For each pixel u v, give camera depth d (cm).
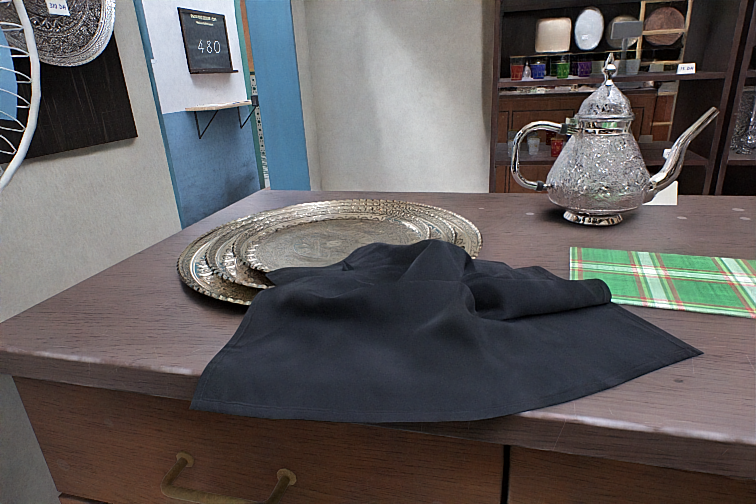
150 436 42.9
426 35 203.1
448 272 41.3
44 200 95.5
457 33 199.8
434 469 35.9
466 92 207.4
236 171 453.6
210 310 44.9
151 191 124.4
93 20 99.6
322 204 73.8
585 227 61.6
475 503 36.2
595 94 58.5
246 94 465.2
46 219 96.1
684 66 167.1
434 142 218.7
